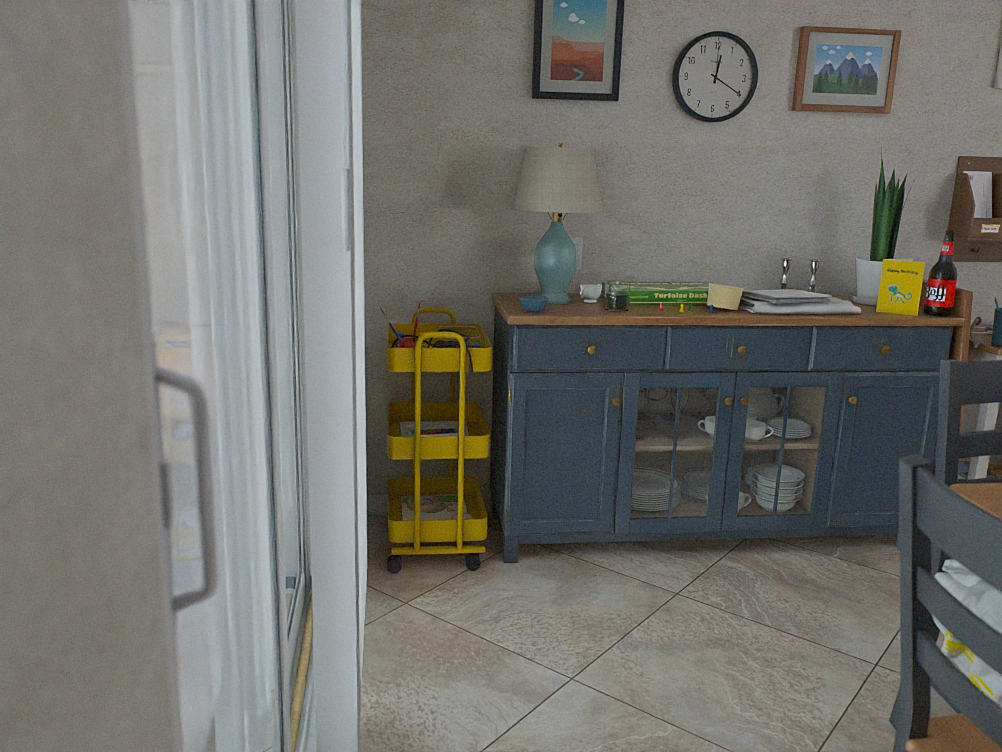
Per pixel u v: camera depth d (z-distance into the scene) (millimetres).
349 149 1634
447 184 3057
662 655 2460
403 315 3156
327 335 1694
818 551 3135
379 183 3029
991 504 1593
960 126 3220
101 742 585
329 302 1679
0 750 434
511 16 2942
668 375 2845
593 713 2198
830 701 2274
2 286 438
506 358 2854
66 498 523
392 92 2959
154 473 757
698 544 3164
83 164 555
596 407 2853
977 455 2005
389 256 3097
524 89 3006
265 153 1524
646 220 3172
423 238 3095
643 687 2311
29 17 472
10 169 448
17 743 453
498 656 2433
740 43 3017
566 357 2789
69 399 529
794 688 2325
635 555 3064
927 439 3017
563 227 2931
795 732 2148
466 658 2419
